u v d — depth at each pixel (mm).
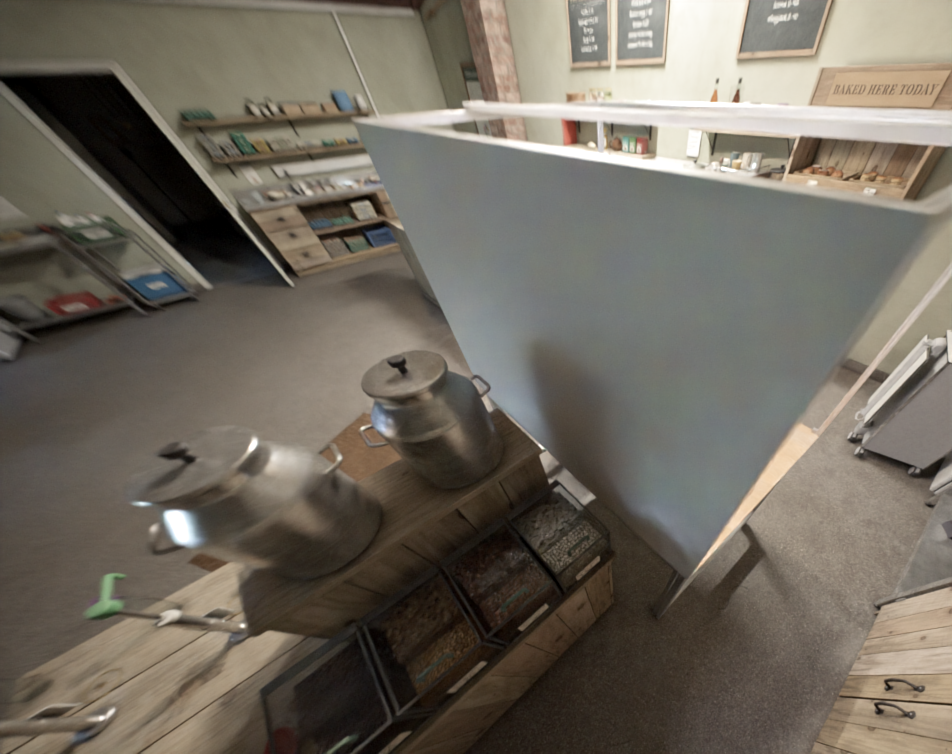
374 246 5329
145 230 4036
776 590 1802
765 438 423
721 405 448
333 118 4529
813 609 1735
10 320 3789
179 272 4403
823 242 260
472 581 863
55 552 2039
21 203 3452
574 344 657
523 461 890
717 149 2860
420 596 837
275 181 4506
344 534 660
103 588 686
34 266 3699
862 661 1451
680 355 452
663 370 497
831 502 2161
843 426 2617
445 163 627
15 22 2975
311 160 4613
